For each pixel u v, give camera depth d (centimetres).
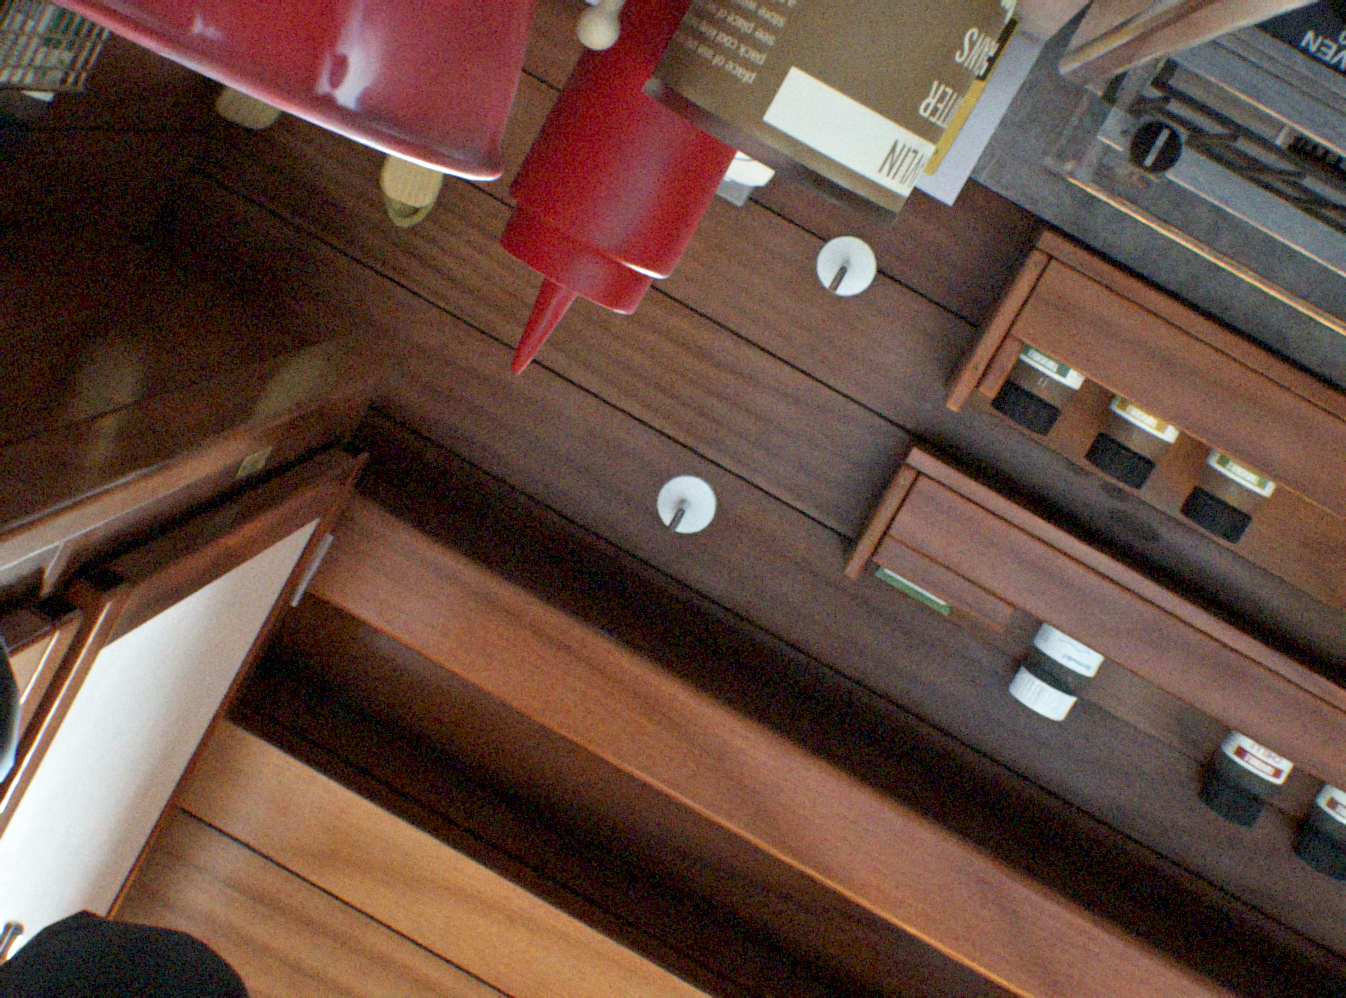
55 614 105.6
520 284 179.6
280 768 168.9
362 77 61.5
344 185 179.9
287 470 149.0
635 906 176.2
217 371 143.4
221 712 161.7
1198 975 165.0
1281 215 121.2
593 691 166.1
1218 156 161.2
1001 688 179.9
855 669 180.8
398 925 169.5
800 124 68.5
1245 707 171.8
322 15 60.1
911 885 165.6
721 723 165.5
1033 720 180.0
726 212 177.5
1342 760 171.6
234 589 143.4
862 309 177.4
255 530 136.3
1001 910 165.3
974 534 172.1
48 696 111.9
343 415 157.3
